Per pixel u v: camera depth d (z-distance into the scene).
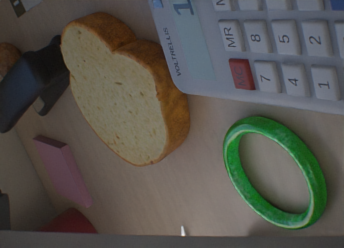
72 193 0.615
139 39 0.376
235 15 0.267
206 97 0.348
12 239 0.054
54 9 0.454
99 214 0.610
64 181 0.616
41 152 0.632
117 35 0.370
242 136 0.338
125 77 0.369
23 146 0.720
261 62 0.267
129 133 0.405
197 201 0.421
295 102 0.265
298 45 0.246
